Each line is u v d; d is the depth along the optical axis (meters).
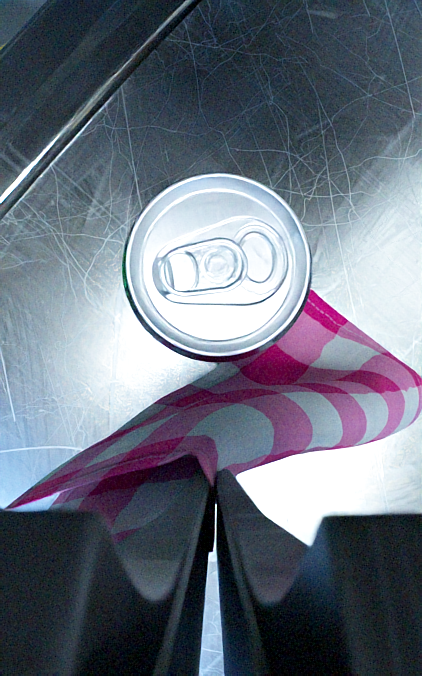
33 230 0.304
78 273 0.305
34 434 0.306
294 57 0.304
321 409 0.194
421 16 0.305
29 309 0.305
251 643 0.059
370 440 0.245
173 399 0.258
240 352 0.174
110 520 0.173
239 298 0.178
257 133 0.305
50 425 0.306
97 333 0.306
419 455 0.310
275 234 0.178
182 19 0.308
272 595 0.061
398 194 0.307
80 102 0.303
